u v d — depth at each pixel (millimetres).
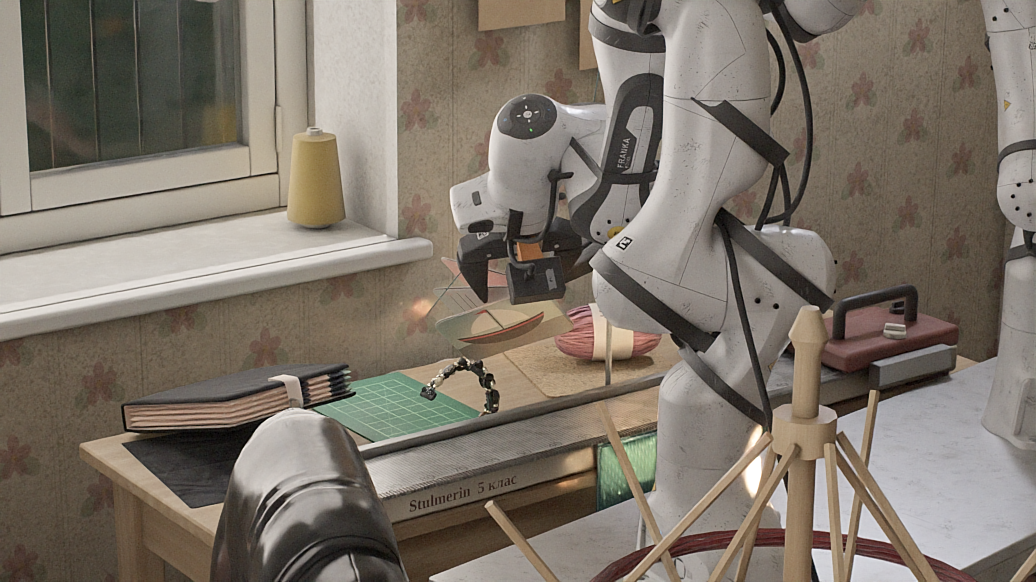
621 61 2470
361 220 3389
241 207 3430
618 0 2278
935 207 4018
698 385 2314
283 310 3222
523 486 2685
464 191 2724
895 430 2841
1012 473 2703
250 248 3255
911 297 3076
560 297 2730
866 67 3823
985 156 4066
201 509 2648
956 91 3976
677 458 2340
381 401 3005
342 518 1699
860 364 2965
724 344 2330
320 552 1681
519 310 2903
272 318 3214
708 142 2240
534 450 2690
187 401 2771
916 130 3937
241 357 3198
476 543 2748
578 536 2509
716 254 2273
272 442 1870
